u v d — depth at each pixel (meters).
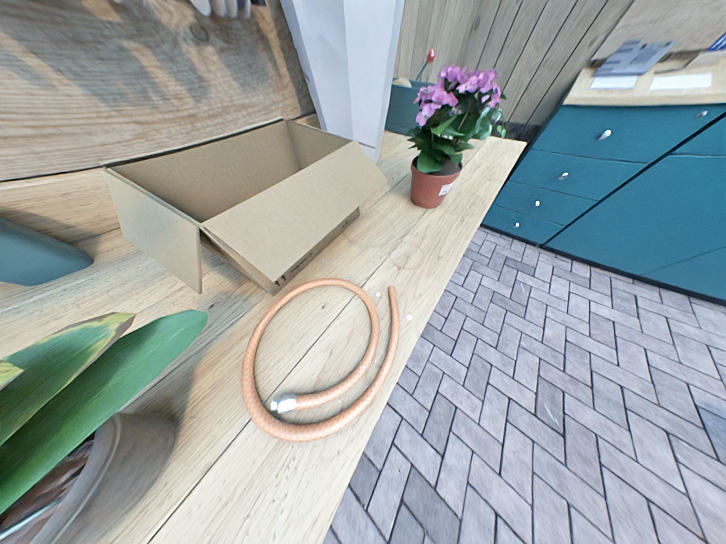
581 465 0.890
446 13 1.126
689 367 1.142
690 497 0.880
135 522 0.215
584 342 1.183
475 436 0.915
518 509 0.812
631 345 1.186
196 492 0.221
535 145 1.208
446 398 0.996
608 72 1.157
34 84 0.357
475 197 0.559
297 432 0.231
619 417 0.992
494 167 0.666
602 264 1.487
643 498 0.862
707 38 1.145
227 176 0.371
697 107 0.934
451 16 1.177
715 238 1.137
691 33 1.151
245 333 0.314
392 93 0.769
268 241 0.232
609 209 1.230
